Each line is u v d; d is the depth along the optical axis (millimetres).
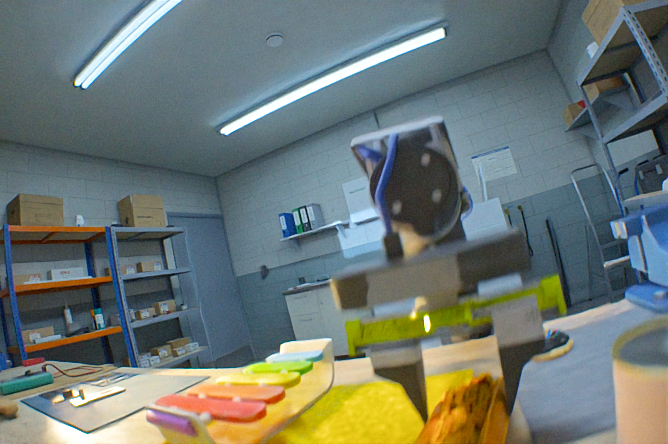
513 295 237
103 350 2484
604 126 2311
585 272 2744
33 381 678
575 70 2482
